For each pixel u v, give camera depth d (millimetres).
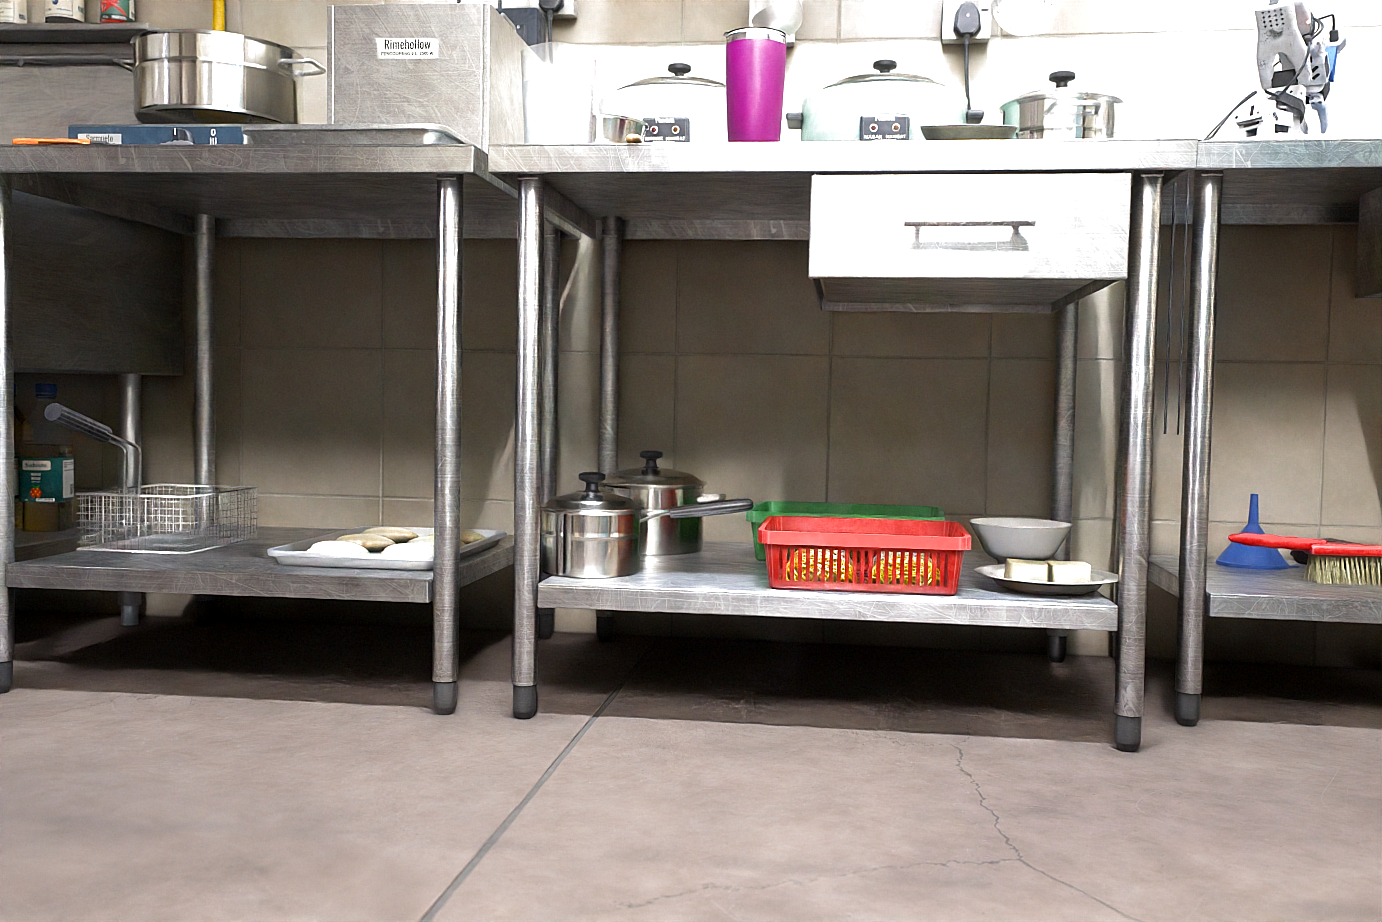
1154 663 2320
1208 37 2304
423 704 1895
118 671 2087
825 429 2422
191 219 2514
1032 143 1656
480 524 2518
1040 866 1275
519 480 1797
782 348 2426
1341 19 2274
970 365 2382
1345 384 2300
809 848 1311
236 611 2591
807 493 2432
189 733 1713
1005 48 2350
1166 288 2331
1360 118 2277
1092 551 2369
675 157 1716
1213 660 2351
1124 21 2321
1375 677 2243
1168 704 1996
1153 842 1355
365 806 1419
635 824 1375
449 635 1822
